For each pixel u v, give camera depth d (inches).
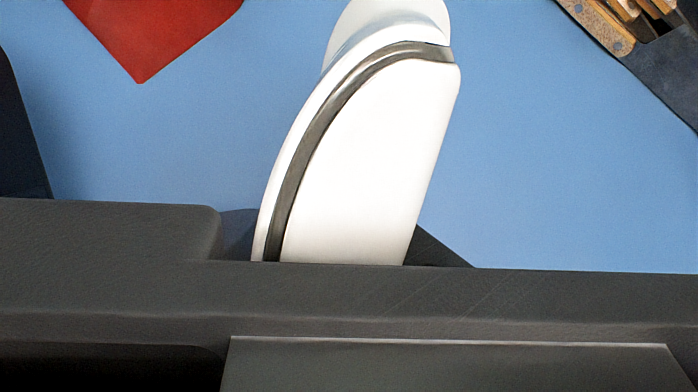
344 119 2.40
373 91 2.39
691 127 18.71
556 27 18.10
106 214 2.04
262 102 15.58
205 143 15.07
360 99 2.39
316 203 2.53
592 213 17.38
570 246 17.05
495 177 16.83
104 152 14.46
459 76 2.62
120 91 14.77
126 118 14.70
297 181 2.47
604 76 18.23
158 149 14.77
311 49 16.13
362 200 2.63
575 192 17.36
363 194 2.61
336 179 2.51
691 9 18.45
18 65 14.30
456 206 16.41
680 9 17.97
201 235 1.99
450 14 17.30
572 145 17.58
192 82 15.23
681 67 17.40
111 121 14.61
